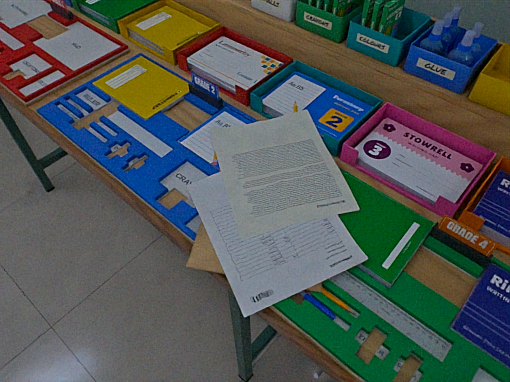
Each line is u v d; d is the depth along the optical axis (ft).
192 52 3.443
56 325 4.631
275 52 3.323
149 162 2.670
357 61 2.944
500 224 2.291
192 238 2.309
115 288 4.903
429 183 2.520
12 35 3.726
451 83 2.615
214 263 2.180
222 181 2.535
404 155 2.672
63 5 3.770
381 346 1.934
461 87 2.587
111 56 3.494
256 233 2.287
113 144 2.808
